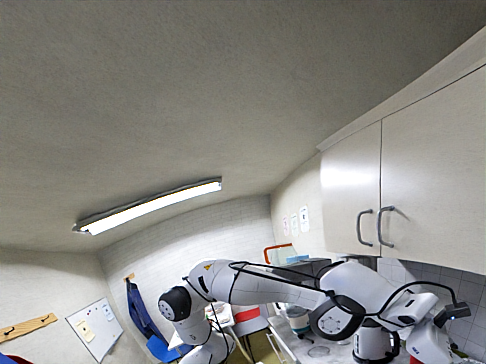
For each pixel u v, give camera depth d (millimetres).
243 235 1802
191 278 275
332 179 413
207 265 270
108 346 861
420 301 307
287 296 411
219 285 286
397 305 333
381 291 324
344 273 302
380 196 370
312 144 420
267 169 690
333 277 306
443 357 327
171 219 887
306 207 1147
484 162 150
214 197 919
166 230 964
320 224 1163
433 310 905
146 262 1068
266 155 424
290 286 397
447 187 249
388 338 804
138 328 1433
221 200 1115
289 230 1616
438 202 291
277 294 389
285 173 905
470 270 358
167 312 283
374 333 740
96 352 636
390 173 289
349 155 283
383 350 812
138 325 1411
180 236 1197
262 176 823
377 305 335
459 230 313
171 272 1468
